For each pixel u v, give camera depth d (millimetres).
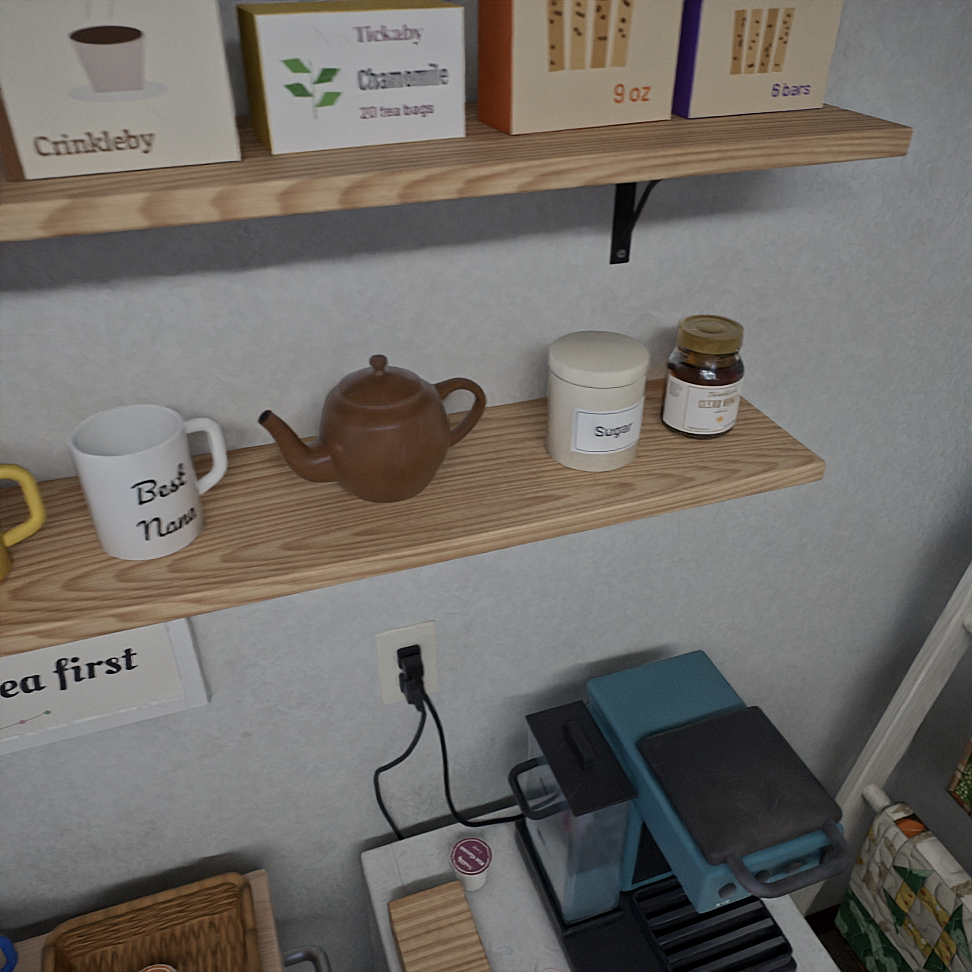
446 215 740
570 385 715
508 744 1155
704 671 966
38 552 661
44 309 673
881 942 1281
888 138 611
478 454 780
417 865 1056
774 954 933
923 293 972
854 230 894
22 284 658
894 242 920
